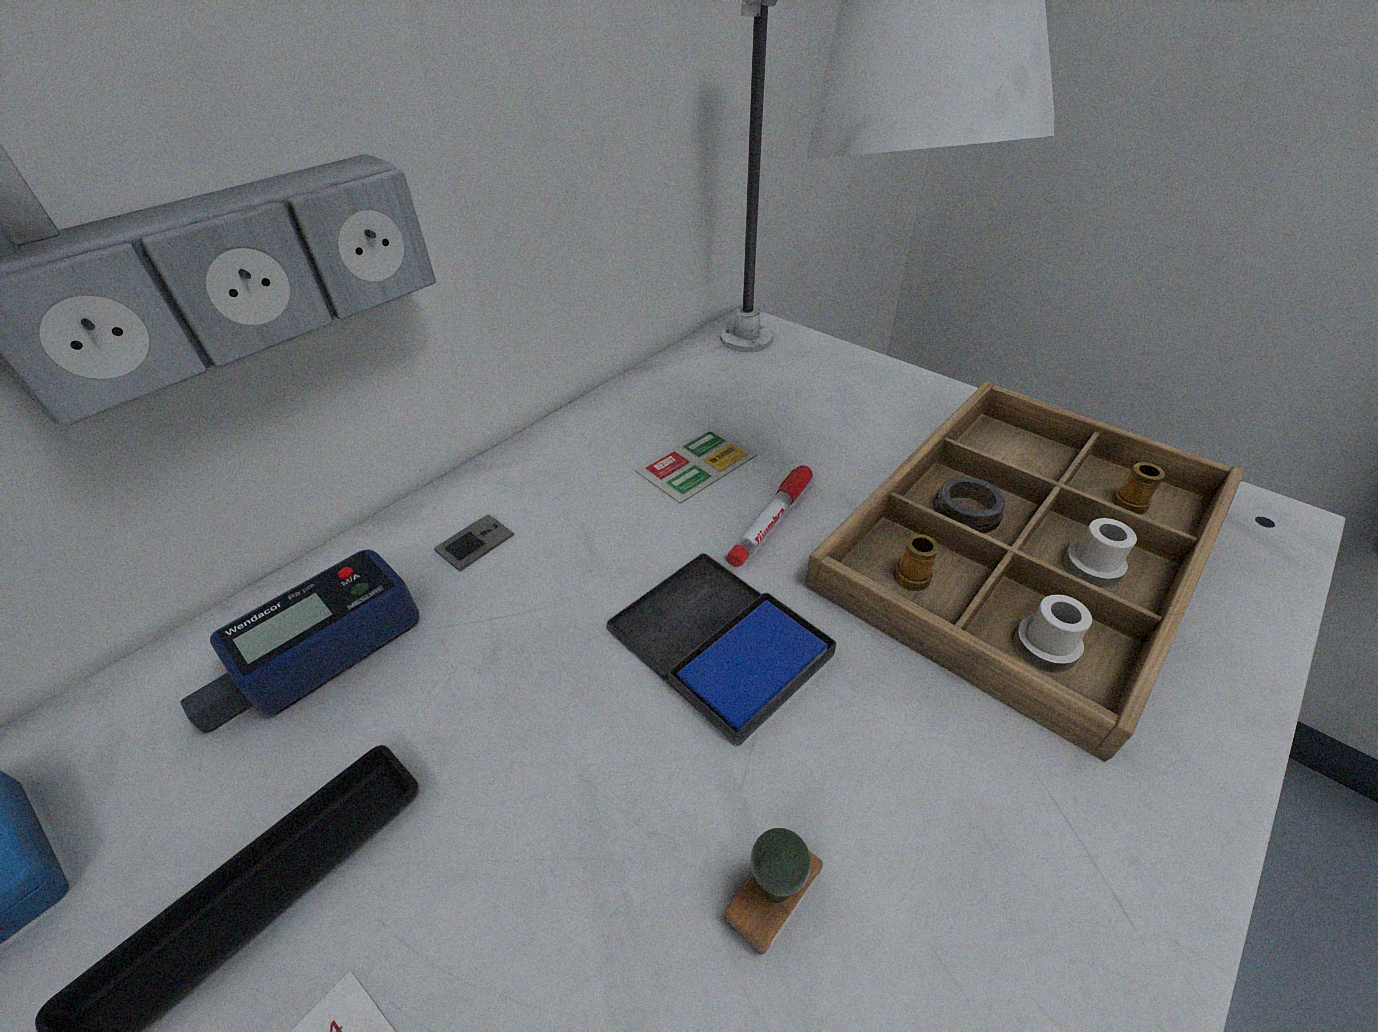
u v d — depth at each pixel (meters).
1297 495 1.089
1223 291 1.011
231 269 0.416
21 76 0.353
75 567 0.474
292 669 0.461
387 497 0.647
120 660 0.514
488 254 0.611
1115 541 0.515
